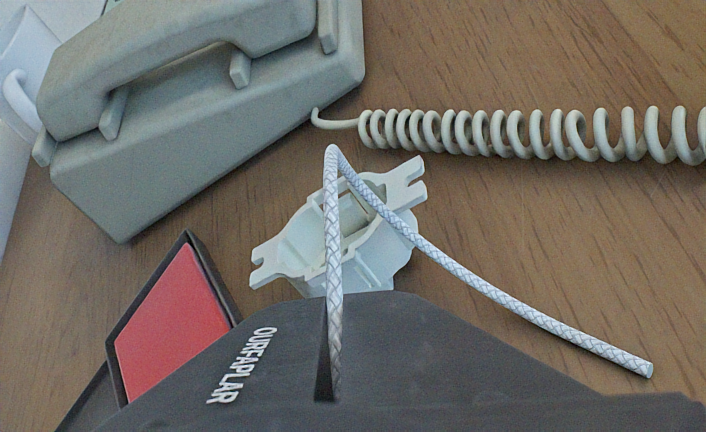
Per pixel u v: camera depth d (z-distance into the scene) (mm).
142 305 359
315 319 124
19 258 565
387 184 245
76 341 422
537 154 234
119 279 422
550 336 207
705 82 212
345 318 122
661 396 61
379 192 255
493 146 247
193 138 367
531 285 220
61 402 399
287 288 305
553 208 229
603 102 235
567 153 228
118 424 93
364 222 273
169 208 405
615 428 56
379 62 340
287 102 344
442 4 327
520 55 274
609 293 201
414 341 105
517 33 281
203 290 326
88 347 408
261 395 94
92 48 366
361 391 90
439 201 266
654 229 201
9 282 554
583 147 220
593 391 80
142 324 350
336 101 350
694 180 200
